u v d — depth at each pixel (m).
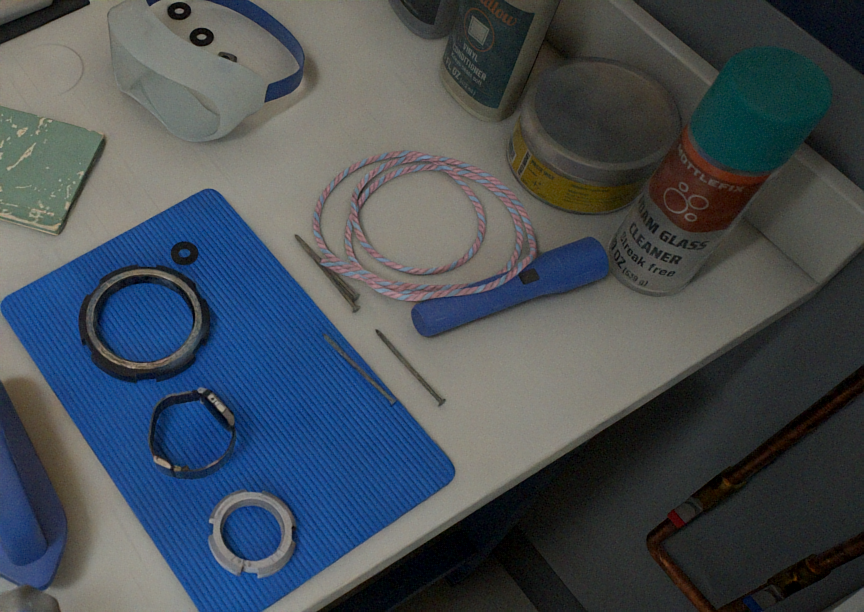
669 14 0.797
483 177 0.819
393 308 0.760
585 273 0.739
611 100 0.779
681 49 0.778
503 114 0.841
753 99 0.595
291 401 0.718
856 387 0.759
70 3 0.932
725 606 1.039
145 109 0.868
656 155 0.748
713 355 0.742
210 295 0.765
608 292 0.762
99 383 0.730
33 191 0.815
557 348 0.739
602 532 1.250
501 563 1.555
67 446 0.710
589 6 0.830
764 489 0.955
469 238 0.790
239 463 0.695
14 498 0.606
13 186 0.818
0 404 0.689
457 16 0.814
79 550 0.672
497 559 1.564
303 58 0.852
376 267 0.779
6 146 0.839
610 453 1.154
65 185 0.817
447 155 0.833
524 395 0.720
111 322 0.755
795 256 0.764
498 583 1.545
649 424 1.065
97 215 0.812
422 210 0.805
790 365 0.855
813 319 0.811
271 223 0.803
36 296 0.769
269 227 0.801
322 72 0.884
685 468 1.046
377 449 0.697
